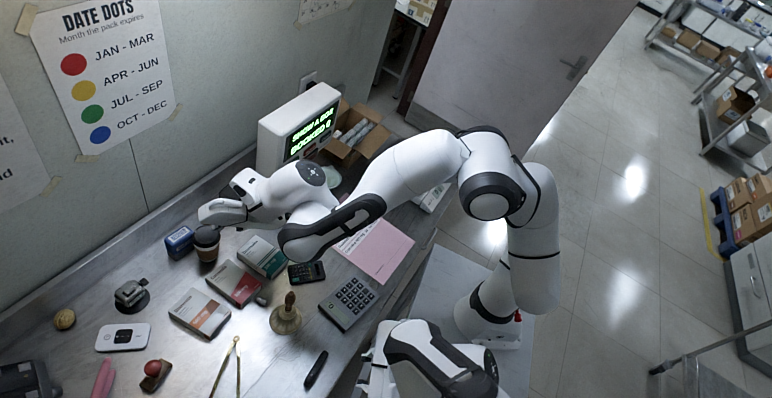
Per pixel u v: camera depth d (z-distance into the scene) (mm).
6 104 590
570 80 2430
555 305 867
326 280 1139
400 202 775
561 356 2223
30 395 739
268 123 924
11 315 786
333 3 1232
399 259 1262
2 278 748
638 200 3496
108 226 915
